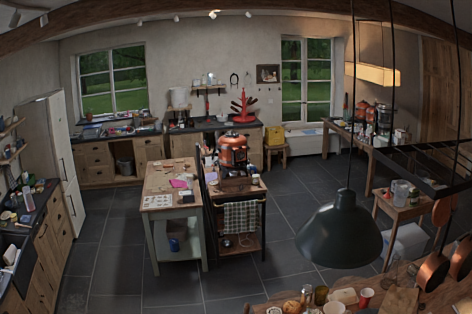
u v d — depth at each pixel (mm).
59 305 2593
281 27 5395
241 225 3137
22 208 2668
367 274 3098
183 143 5205
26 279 1959
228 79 5558
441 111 5629
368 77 4756
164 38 5114
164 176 3658
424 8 1914
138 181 5376
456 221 3711
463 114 4842
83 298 2794
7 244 2274
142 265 3413
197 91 5527
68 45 4770
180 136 5158
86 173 5099
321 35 5561
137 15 1904
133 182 5365
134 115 5443
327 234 919
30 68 3514
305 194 4904
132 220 4322
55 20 1679
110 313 2654
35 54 3629
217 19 5163
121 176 5389
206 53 5336
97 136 5049
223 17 5168
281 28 5402
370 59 5881
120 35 4939
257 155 5507
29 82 3545
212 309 2804
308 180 5361
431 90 5865
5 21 1260
